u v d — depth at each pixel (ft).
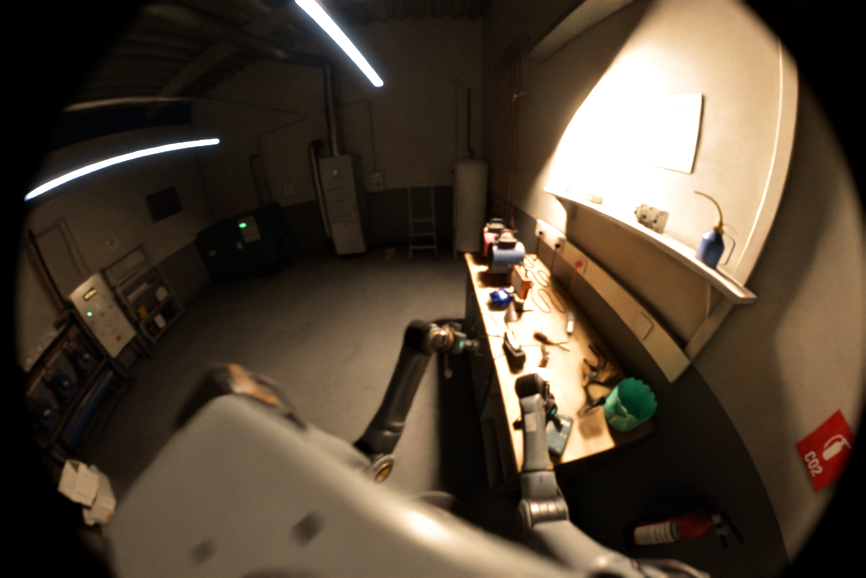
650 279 2.146
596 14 0.981
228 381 0.461
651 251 2.072
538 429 1.320
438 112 9.537
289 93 7.485
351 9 4.058
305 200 12.189
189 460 0.169
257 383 0.592
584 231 3.563
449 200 13.005
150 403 3.736
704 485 0.876
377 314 8.571
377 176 11.424
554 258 4.866
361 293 9.834
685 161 1.203
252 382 0.558
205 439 0.209
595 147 2.686
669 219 1.683
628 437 1.853
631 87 1.435
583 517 2.770
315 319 8.343
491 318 3.721
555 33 1.856
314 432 0.808
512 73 4.901
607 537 1.957
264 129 8.570
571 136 3.244
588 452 1.831
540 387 1.537
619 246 2.691
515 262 4.248
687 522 0.728
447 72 7.948
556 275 4.836
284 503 0.175
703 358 1.329
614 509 2.099
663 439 1.676
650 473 1.705
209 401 0.393
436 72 7.936
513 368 2.866
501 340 3.299
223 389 0.430
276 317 8.464
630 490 1.941
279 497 0.179
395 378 1.397
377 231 14.088
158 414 3.575
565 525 0.680
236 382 0.481
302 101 8.044
